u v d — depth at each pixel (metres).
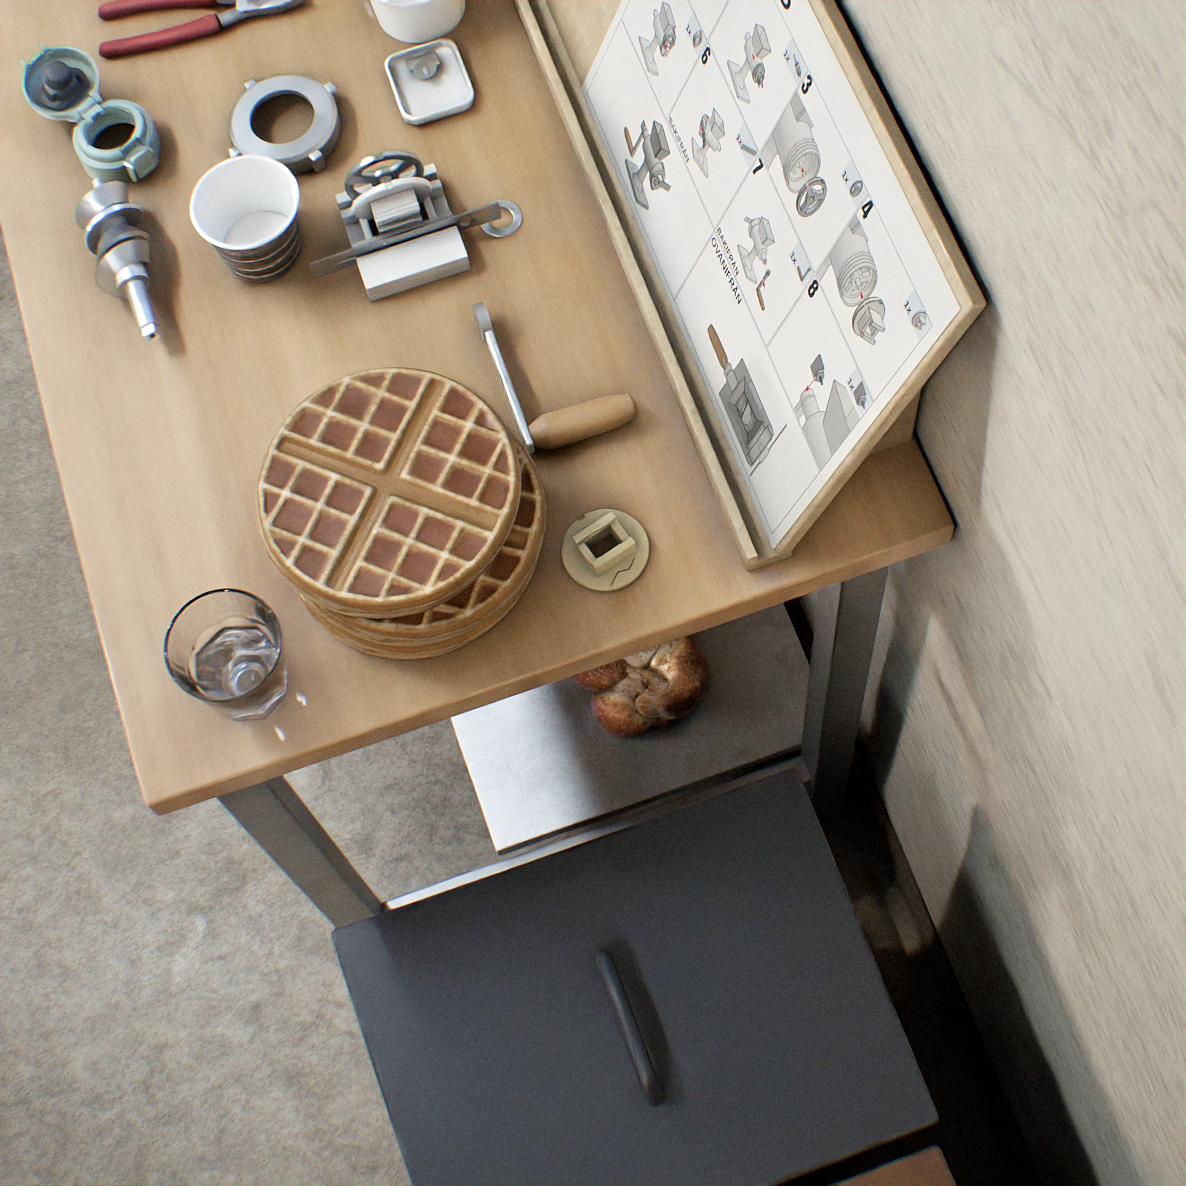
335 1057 2.121
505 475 1.327
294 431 1.344
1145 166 0.889
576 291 1.514
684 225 1.458
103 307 1.511
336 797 2.246
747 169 1.368
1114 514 1.093
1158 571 1.052
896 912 2.187
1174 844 1.177
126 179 1.554
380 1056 1.530
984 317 1.207
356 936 1.571
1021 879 1.611
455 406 1.350
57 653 2.320
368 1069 2.116
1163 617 1.068
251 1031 2.132
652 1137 1.502
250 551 1.425
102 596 1.411
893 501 1.439
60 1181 2.058
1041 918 1.586
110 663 1.389
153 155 1.545
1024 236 1.085
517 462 1.335
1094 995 1.494
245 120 1.557
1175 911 1.218
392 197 1.489
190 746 1.363
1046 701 1.359
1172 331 0.924
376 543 1.309
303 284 1.518
